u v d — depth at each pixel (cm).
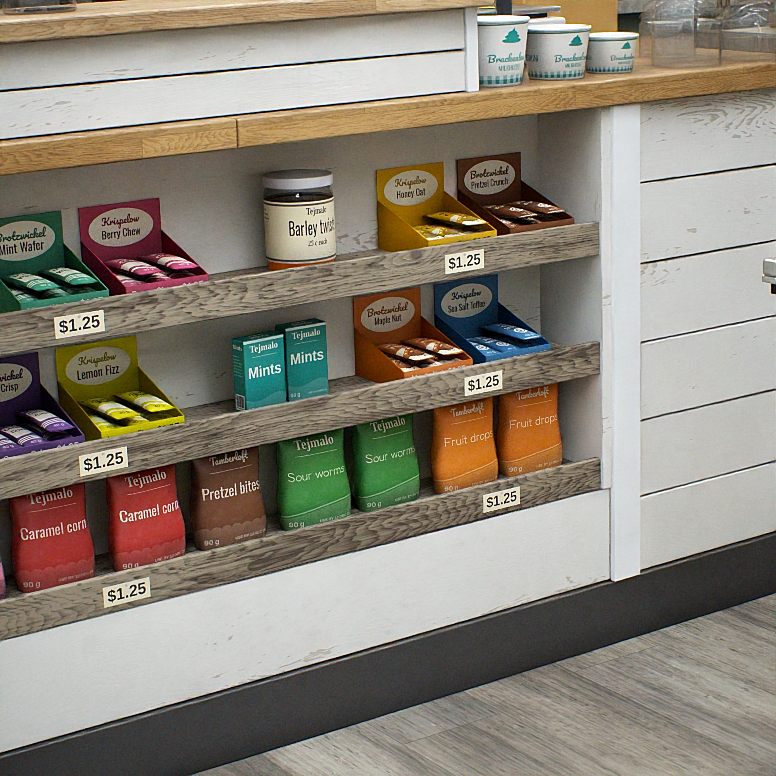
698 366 314.3
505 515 297.0
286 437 271.2
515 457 304.0
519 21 281.9
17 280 252.8
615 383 303.0
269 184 270.6
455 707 292.3
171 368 276.0
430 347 290.6
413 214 294.2
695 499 319.9
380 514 283.1
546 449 306.4
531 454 305.2
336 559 280.4
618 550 310.4
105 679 262.3
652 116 298.5
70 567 262.2
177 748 270.1
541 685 299.3
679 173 303.9
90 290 253.4
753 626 319.9
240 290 262.3
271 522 286.5
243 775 271.9
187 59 252.5
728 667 303.6
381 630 287.7
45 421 255.6
